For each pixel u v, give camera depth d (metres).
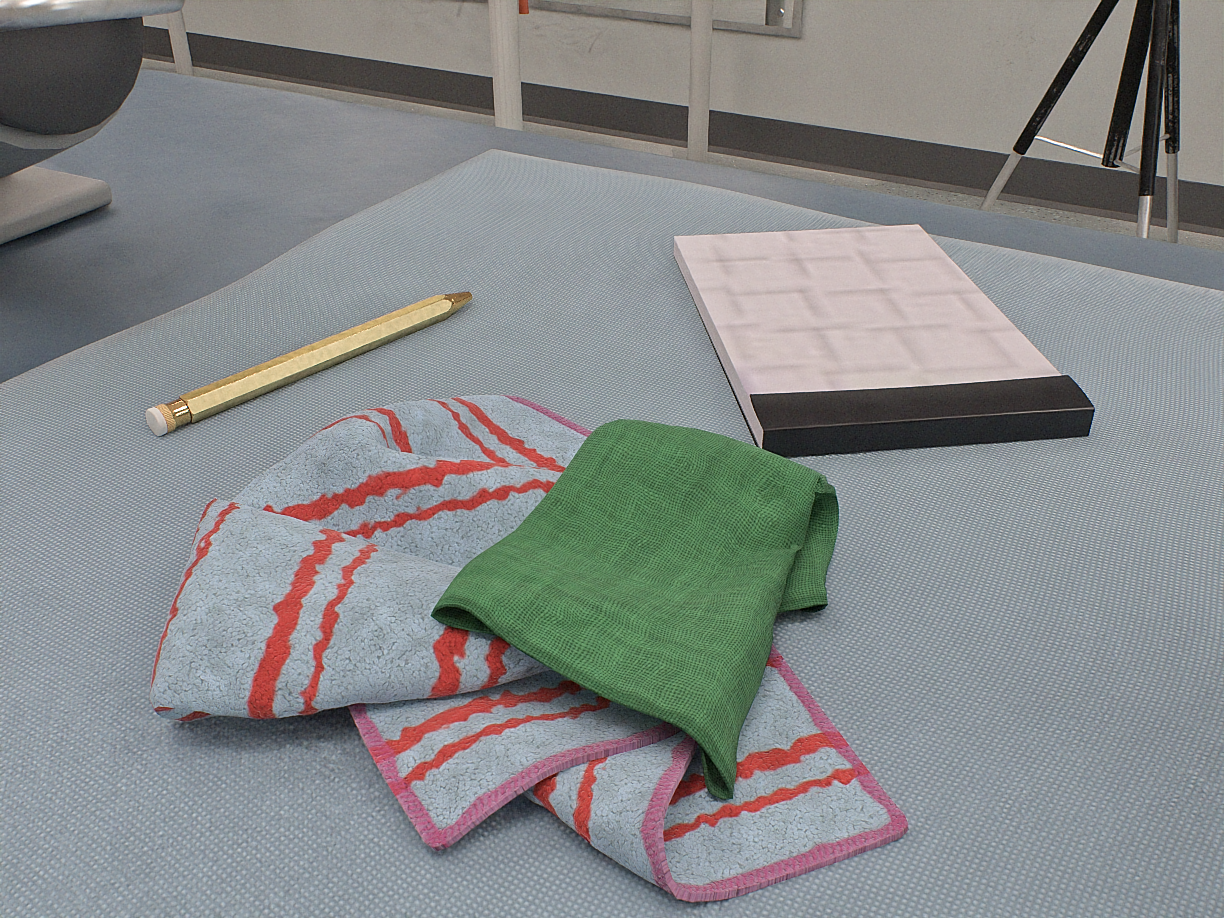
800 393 0.391
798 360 0.416
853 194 0.597
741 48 2.828
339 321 0.468
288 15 3.498
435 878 0.243
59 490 0.367
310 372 0.428
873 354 0.419
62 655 0.303
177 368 0.434
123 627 0.312
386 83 3.423
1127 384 0.420
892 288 0.468
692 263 0.492
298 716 0.284
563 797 0.248
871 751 0.272
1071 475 0.370
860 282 0.474
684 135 3.009
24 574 0.331
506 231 0.550
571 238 0.542
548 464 0.374
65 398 0.415
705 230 0.549
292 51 3.551
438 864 0.246
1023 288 0.490
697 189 0.598
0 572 0.332
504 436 0.381
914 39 2.614
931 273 0.481
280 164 0.636
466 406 0.381
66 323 0.470
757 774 0.264
